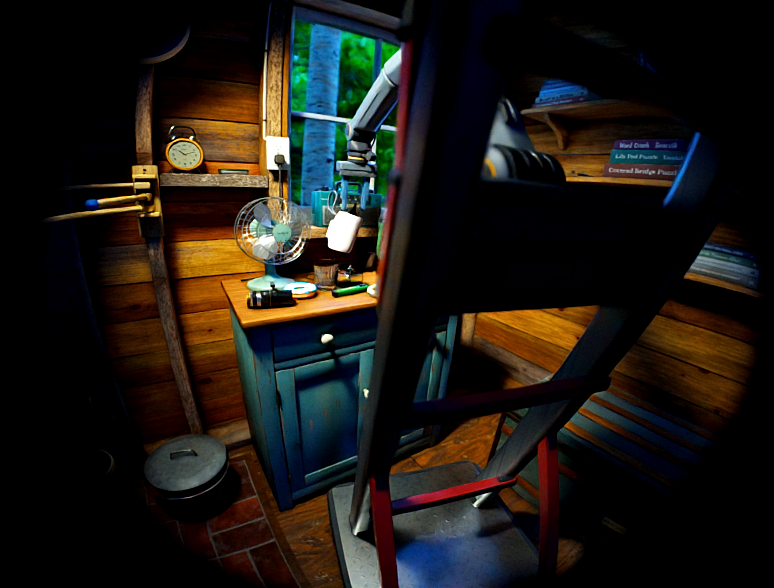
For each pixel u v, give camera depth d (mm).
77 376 870
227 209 1140
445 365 1263
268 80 945
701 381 1026
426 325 340
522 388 490
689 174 365
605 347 511
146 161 839
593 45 185
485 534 840
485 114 218
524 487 1123
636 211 409
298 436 971
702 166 346
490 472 851
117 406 968
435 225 266
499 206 347
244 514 1010
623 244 443
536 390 486
